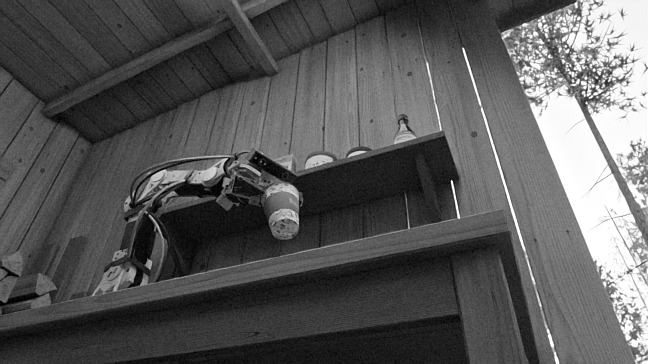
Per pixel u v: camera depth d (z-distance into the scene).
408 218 1.283
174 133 2.092
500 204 1.170
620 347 0.872
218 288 0.670
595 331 0.905
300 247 1.362
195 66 2.104
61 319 0.778
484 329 0.497
